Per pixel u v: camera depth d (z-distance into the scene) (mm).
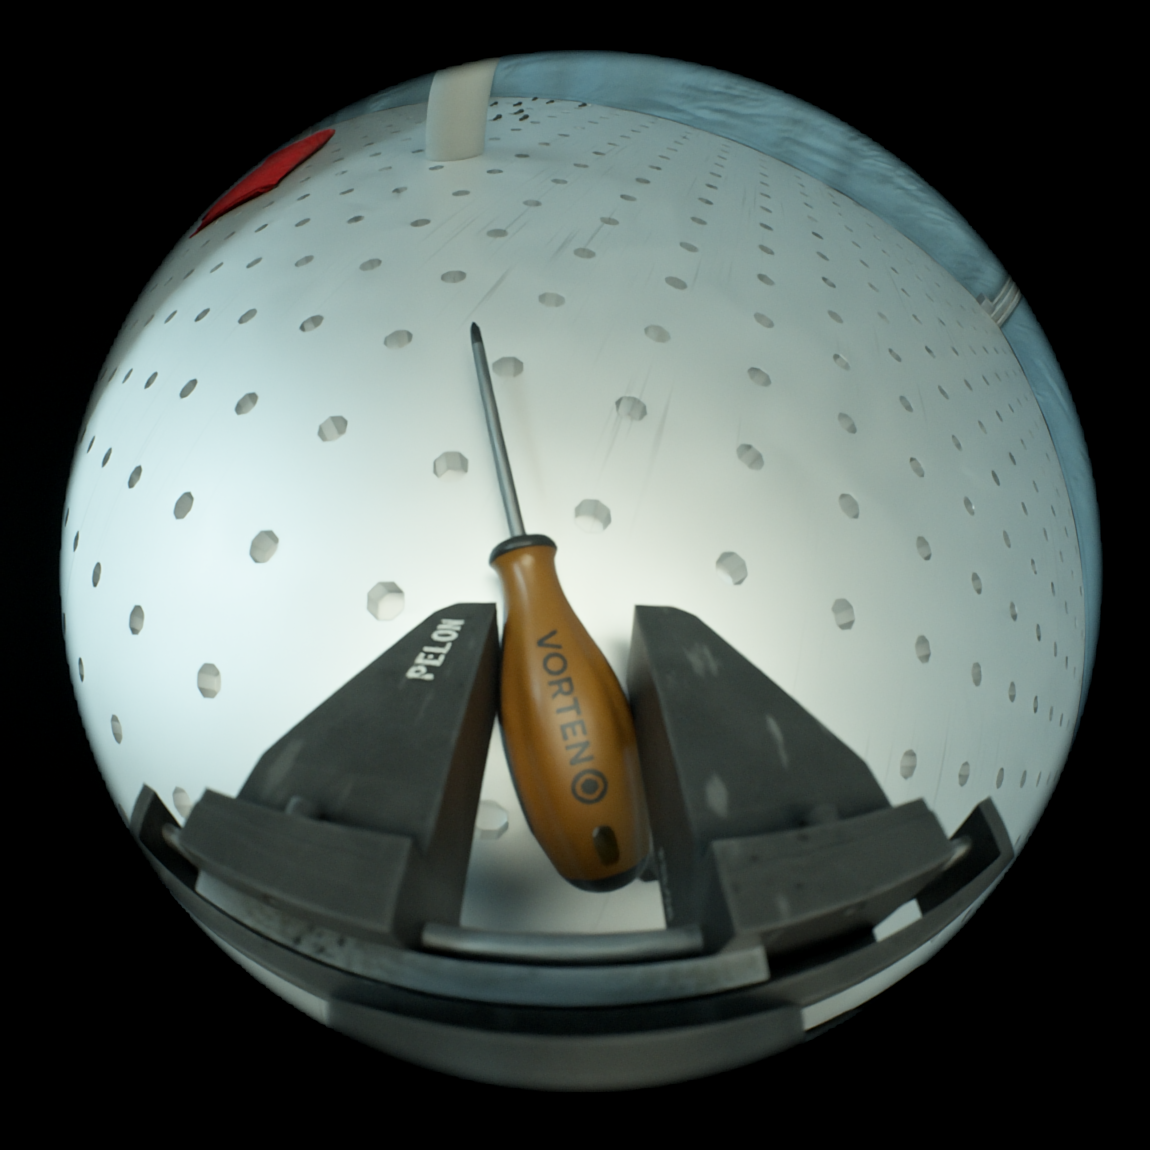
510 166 232
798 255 242
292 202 200
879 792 54
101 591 103
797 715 73
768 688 80
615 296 185
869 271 268
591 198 222
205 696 107
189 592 114
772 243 240
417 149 242
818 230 277
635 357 173
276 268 169
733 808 55
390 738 65
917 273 317
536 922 102
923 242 380
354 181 213
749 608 144
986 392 251
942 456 196
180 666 106
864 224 337
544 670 98
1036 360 302
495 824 121
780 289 216
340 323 159
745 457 175
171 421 132
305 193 206
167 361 141
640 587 140
